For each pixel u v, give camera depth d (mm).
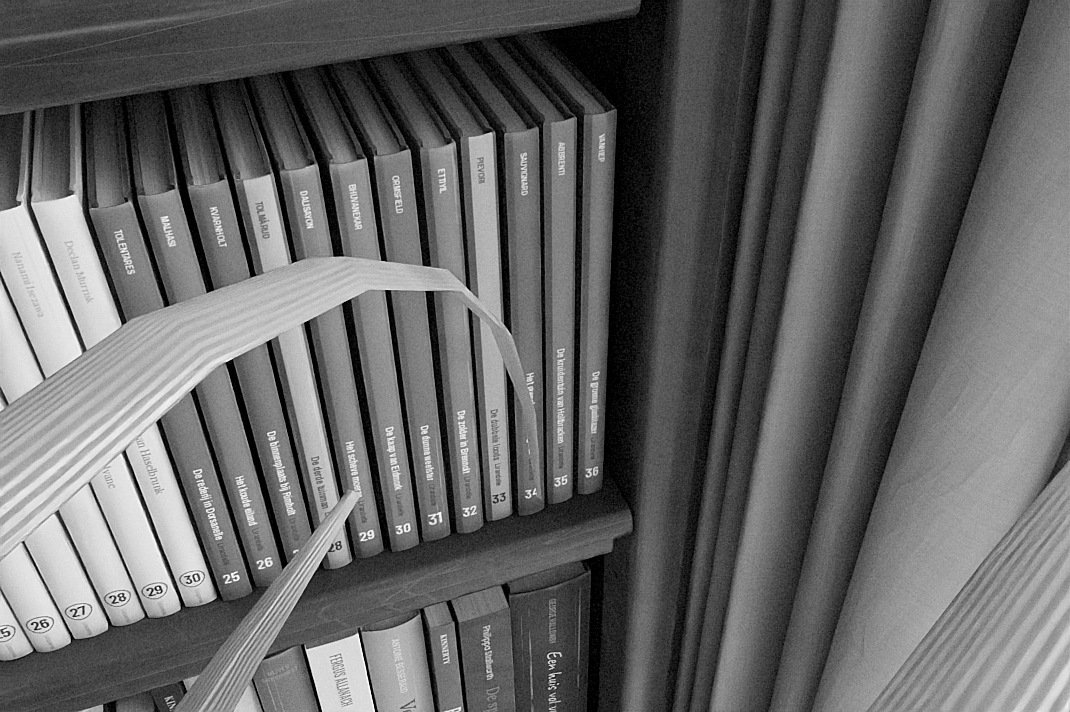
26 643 488
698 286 465
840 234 503
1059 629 84
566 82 453
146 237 396
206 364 89
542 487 547
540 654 693
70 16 311
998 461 420
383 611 532
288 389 449
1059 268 365
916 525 464
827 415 587
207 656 505
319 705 679
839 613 604
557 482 551
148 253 389
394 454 493
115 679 492
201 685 70
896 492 470
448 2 346
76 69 318
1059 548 89
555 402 513
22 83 316
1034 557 91
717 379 703
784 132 524
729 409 664
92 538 463
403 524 525
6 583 458
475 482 524
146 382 85
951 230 447
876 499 502
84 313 393
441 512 531
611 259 511
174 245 389
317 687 616
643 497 547
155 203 376
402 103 439
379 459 493
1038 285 373
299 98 441
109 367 84
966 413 419
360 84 455
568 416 523
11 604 468
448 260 433
